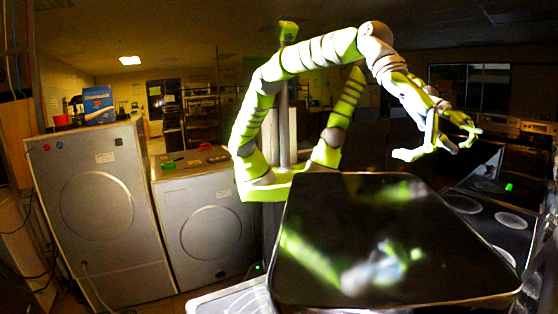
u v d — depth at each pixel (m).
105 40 3.557
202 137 5.714
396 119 2.402
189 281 1.559
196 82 9.248
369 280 0.218
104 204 1.154
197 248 1.527
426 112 0.316
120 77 7.720
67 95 4.546
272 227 1.385
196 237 1.506
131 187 1.227
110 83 7.581
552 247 0.269
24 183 1.156
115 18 2.686
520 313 0.231
